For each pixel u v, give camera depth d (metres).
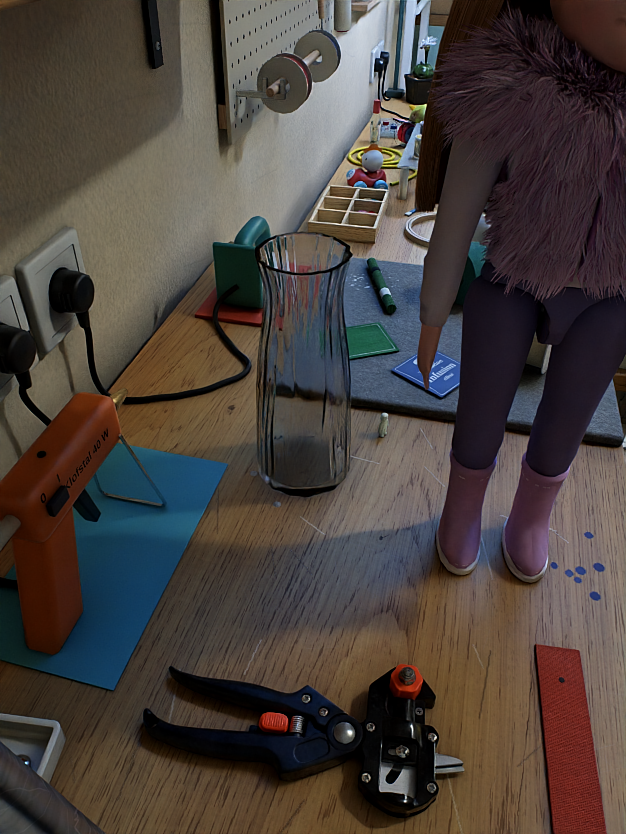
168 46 0.714
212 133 0.871
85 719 0.412
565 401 0.419
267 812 0.372
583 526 0.538
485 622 0.469
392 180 1.520
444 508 0.512
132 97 0.661
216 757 0.390
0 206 0.502
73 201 0.594
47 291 0.565
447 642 0.456
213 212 0.922
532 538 0.492
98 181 0.628
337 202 1.358
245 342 0.742
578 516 0.547
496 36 0.309
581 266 0.339
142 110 0.684
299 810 0.373
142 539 0.522
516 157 0.301
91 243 0.634
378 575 0.500
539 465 0.461
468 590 0.490
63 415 0.443
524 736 0.406
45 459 0.409
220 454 0.601
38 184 0.541
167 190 0.772
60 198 0.574
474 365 0.412
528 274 0.351
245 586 0.491
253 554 0.514
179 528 0.532
